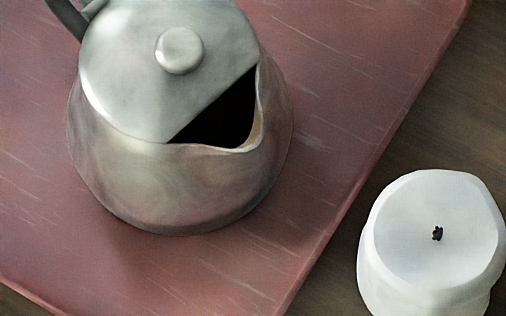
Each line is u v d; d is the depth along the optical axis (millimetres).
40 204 749
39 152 761
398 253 659
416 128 766
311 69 777
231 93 767
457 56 783
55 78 779
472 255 663
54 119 769
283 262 731
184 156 654
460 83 776
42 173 756
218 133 758
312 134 761
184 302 724
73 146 701
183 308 723
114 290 728
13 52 787
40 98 775
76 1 799
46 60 784
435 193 675
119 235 740
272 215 742
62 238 740
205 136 758
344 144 758
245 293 725
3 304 732
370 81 773
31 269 734
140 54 650
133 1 665
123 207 693
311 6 794
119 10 663
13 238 741
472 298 662
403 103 761
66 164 758
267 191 718
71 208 747
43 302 708
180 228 700
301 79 775
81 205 748
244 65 653
